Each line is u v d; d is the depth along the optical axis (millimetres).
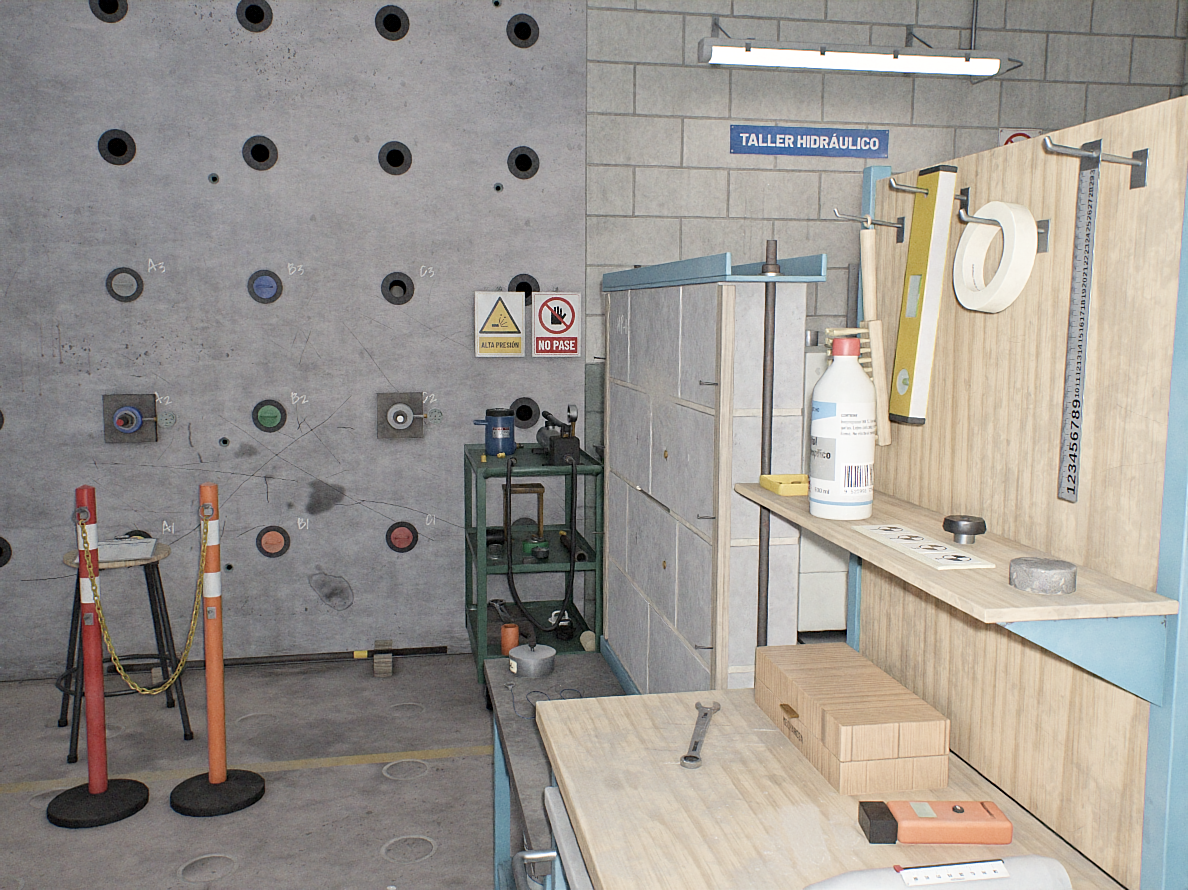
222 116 4035
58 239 3979
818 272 1561
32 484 4061
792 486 1442
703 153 4395
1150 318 969
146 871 2739
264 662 4125
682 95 4351
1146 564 979
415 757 3419
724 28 4352
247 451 4193
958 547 1134
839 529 1223
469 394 4330
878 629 1519
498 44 4192
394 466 4307
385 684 4081
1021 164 1160
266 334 4155
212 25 3992
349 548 4311
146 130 3992
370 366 4243
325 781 3248
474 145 4219
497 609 4241
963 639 1293
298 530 4265
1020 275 1067
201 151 4035
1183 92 4749
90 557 2961
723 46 3899
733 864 1089
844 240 4554
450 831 2940
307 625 4316
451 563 4397
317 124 4101
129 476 4122
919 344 1255
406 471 4318
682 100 4353
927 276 1247
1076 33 4644
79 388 4052
